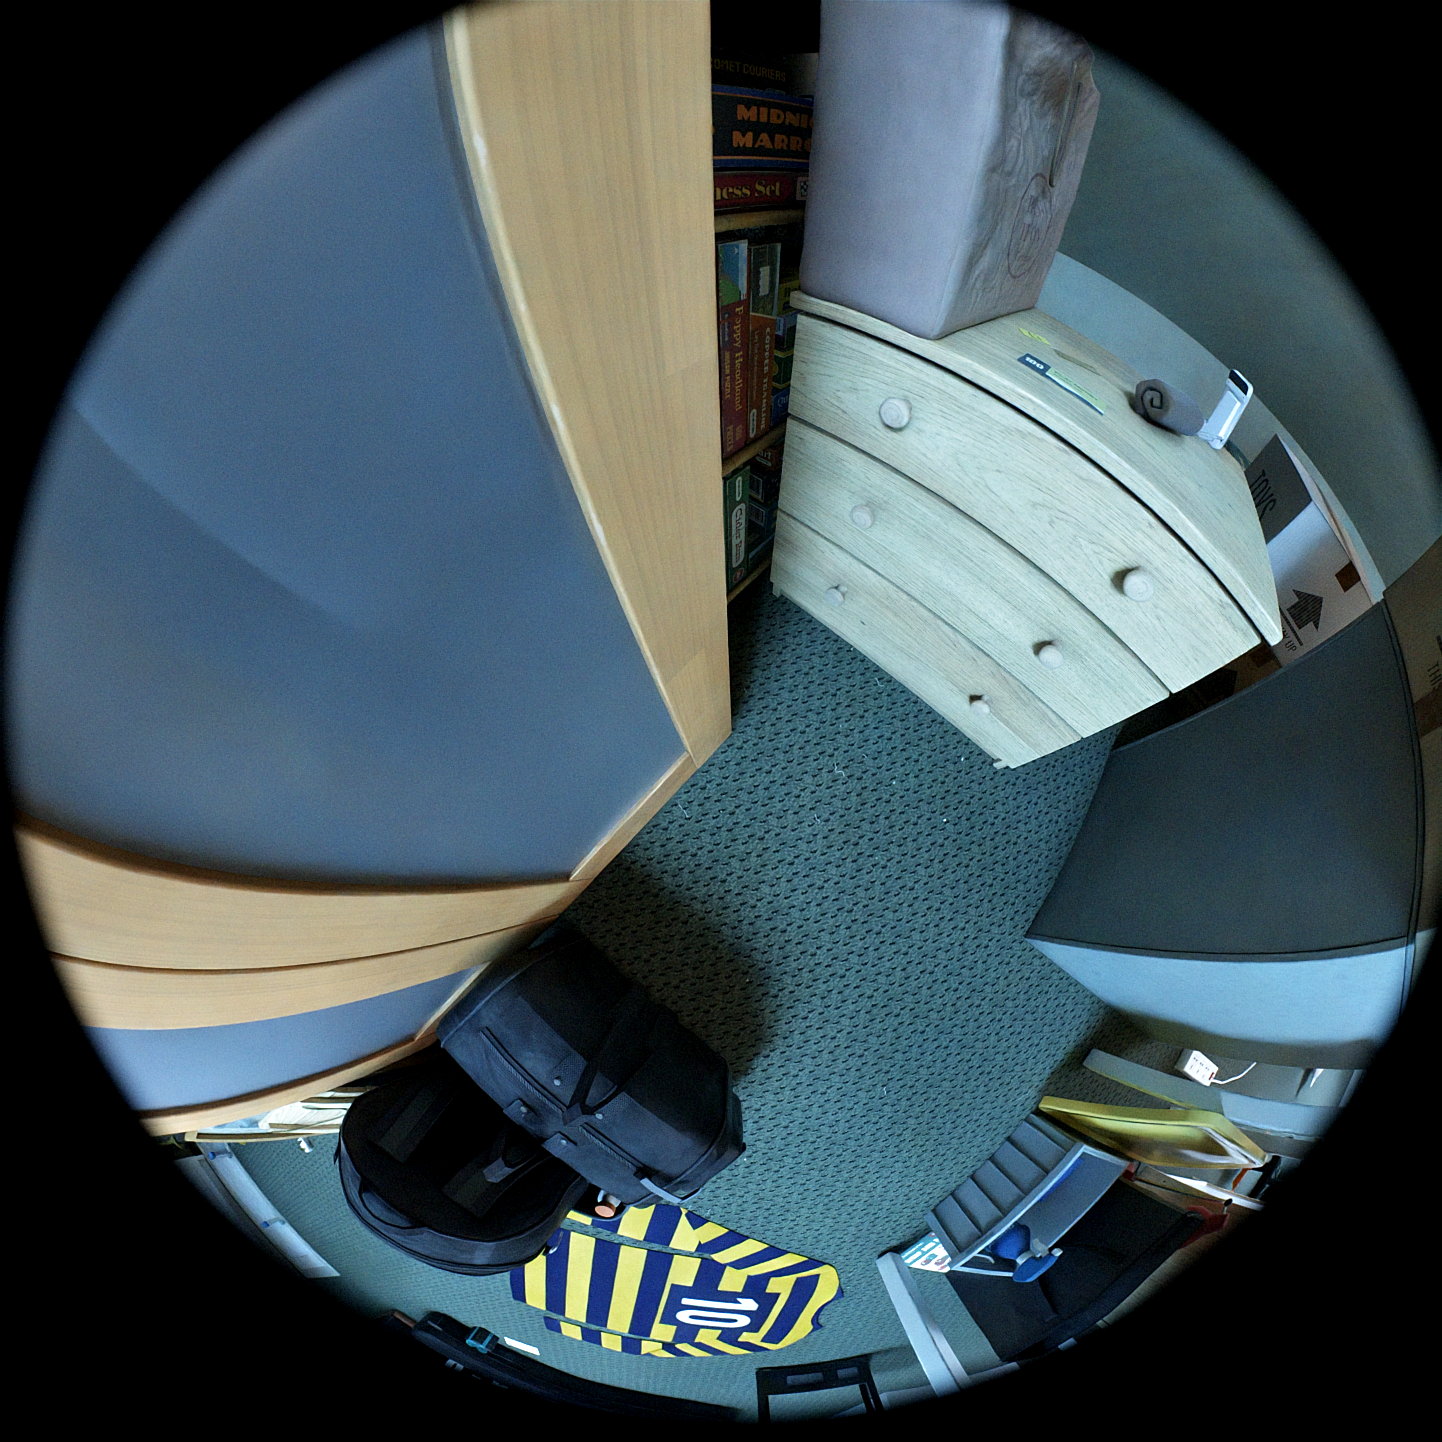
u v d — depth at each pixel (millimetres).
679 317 124
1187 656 294
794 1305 245
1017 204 170
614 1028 381
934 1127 477
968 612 516
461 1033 328
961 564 469
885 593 612
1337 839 122
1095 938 449
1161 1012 375
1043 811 709
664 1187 261
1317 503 235
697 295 121
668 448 175
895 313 278
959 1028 560
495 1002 351
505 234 60
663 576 245
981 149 105
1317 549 265
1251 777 312
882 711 789
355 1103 231
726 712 577
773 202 240
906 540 507
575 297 91
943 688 673
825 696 800
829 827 710
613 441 149
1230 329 484
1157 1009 380
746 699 797
